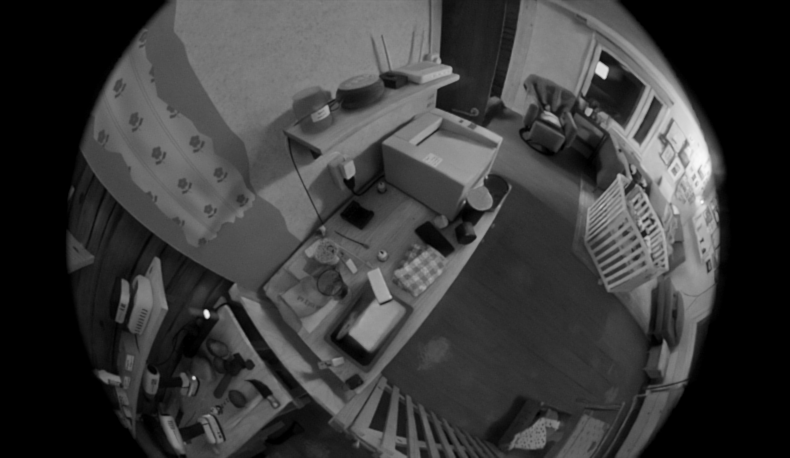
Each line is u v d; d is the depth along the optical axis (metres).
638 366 0.678
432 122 0.733
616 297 1.146
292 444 0.841
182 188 0.278
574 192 1.753
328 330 0.602
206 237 0.397
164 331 0.346
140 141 0.127
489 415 0.931
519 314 1.247
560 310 1.212
